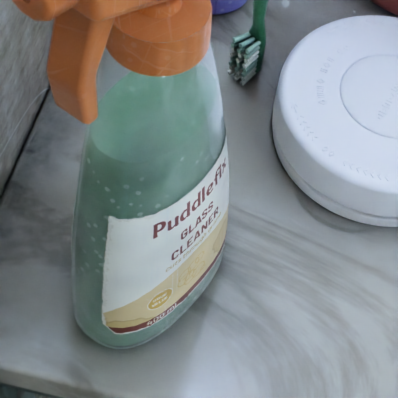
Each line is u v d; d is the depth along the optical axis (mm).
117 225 333
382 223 466
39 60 462
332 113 458
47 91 490
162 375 411
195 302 432
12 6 403
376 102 465
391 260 459
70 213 448
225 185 377
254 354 423
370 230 467
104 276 358
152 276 365
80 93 258
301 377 420
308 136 449
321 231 463
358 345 432
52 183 456
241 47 481
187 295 408
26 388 419
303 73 469
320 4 546
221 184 368
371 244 463
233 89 503
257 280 443
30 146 465
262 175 476
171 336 422
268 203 467
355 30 490
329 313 439
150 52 275
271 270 447
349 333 435
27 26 431
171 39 273
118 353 414
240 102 499
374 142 452
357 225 467
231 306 434
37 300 422
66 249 438
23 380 411
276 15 536
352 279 451
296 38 529
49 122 475
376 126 457
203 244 385
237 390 412
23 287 425
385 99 466
